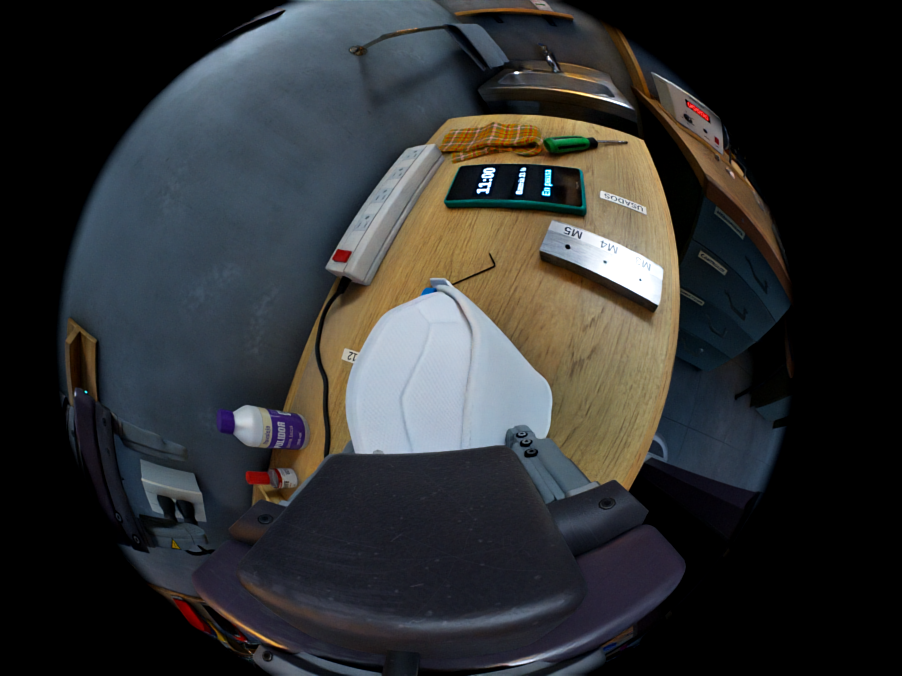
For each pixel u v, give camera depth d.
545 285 0.206
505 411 0.133
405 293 0.274
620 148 0.183
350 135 0.255
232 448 0.261
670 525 0.144
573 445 0.161
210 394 0.225
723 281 0.179
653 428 0.128
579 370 0.175
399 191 0.282
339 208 0.303
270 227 0.237
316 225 0.287
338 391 0.281
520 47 0.219
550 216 0.218
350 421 0.102
